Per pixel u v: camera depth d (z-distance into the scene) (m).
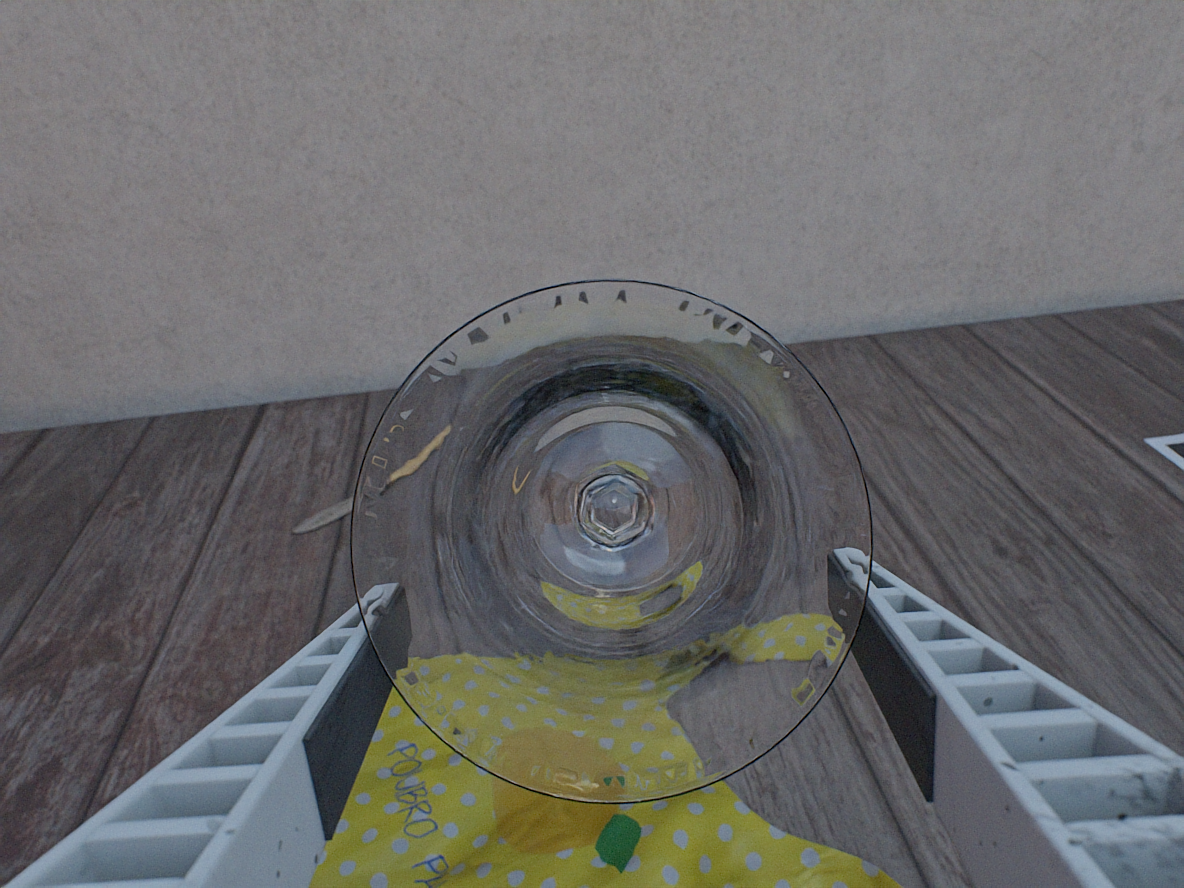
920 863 0.411
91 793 0.474
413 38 0.759
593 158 0.837
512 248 0.880
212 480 0.745
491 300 0.909
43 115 0.760
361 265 0.871
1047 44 0.826
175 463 0.774
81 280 0.847
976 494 0.662
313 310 0.893
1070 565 0.586
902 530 0.630
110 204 0.809
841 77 0.821
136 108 0.765
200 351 0.904
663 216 0.879
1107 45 0.833
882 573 0.131
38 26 0.721
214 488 0.734
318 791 0.103
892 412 0.776
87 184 0.797
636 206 0.870
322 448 0.781
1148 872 0.073
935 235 0.926
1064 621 0.542
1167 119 0.883
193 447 0.797
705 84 0.810
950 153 0.876
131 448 0.802
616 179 0.852
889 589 0.126
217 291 0.869
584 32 0.773
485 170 0.832
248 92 0.769
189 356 0.906
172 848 0.085
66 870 0.083
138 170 0.795
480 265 0.886
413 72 0.775
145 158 0.790
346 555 0.643
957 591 0.571
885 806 0.438
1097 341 0.873
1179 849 0.072
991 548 0.606
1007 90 0.847
